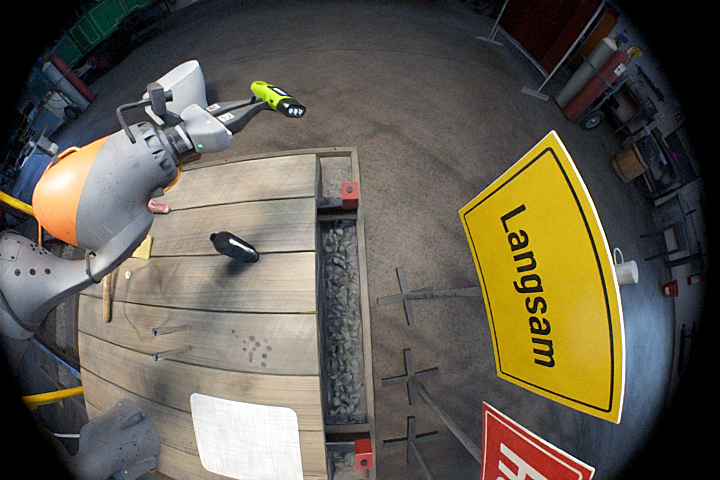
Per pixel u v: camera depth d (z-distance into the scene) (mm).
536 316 245
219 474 332
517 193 260
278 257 514
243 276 499
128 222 176
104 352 404
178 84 977
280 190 567
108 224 151
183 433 363
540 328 236
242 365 437
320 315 869
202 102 1275
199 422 379
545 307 228
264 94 289
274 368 439
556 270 207
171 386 404
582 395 140
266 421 396
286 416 403
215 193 565
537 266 241
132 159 158
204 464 336
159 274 492
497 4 2306
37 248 92
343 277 1021
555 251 206
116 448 205
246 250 428
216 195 563
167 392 397
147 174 179
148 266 497
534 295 250
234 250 380
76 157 109
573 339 174
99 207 136
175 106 1093
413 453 776
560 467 103
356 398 839
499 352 337
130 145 153
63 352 613
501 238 315
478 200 361
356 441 593
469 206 394
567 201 177
